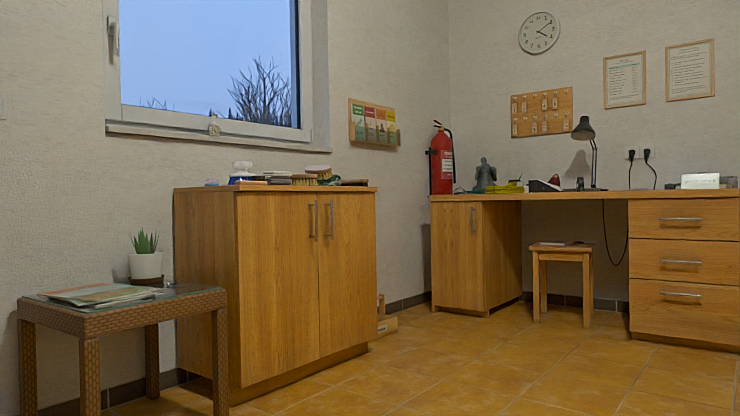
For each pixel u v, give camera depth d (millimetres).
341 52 2813
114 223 1810
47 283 1637
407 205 3339
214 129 2158
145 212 1902
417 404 1775
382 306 2810
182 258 1946
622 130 3081
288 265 1915
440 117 3698
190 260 1912
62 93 1676
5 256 1546
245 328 1752
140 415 1725
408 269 3343
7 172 1552
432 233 3182
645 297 2443
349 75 2868
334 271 2124
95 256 1757
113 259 1806
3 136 1544
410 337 2635
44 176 1632
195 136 2047
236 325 1745
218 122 2279
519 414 1678
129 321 1368
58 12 1668
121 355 1827
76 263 1708
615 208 3115
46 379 1633
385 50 3150
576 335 2616
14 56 1568
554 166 3341
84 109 1731
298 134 2679
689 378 1977
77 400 1701
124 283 1676
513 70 3502
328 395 1872
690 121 2862
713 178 2290
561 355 2292
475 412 1700
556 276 3349
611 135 3120
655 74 2965
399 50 3275
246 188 1740
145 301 1419
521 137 3477
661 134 2952
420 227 3467
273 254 1856
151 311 1421
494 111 3596
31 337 1534
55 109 1659
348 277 2197
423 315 3126
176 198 1963
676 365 2130
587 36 3195
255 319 1787
